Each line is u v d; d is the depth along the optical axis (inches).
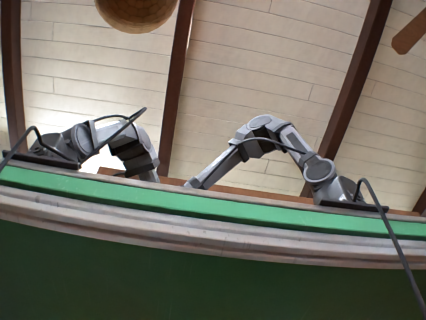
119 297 22.55
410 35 74.95
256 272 20.89
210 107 100.09
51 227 17.05
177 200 18.49
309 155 27.54
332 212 20.85
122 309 23.41
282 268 20.72
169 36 88.65
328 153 101.66
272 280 21.37
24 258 20.62
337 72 93.83
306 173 26.25
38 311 24.36
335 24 86.28
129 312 23.61
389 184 115.94
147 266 20.59
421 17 72.40
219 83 96.25
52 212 16.53
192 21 86.45
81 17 84.86
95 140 25.38
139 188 18.69
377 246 19.12
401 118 101.48
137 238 17.43
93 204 17.59
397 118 101.52
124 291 22.13
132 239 17.40
